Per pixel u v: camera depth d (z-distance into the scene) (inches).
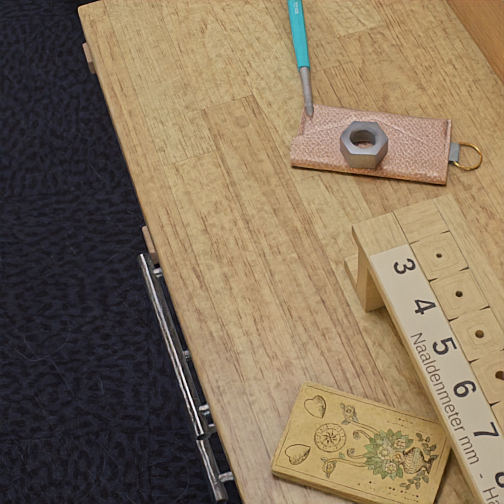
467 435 20.13
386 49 30.66
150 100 30.08
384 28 31.19
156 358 65.10
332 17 31.60
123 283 68.49
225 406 24.33
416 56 30.42
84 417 63.02
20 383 64.64
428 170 27.45
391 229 23.11
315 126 28.78
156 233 27.33
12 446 62.13
